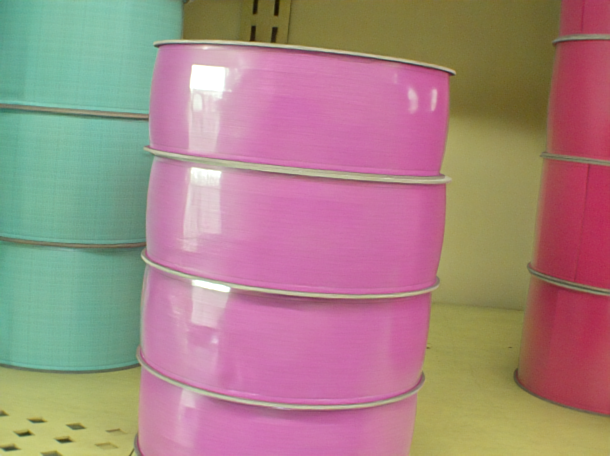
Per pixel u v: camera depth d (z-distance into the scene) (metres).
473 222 0.751
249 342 0.315
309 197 0.304
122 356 0.478
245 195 0.306
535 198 0.746
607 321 0.464
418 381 0.358
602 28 0.465
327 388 0.319
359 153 0.307
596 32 0.469
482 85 0.738
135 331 0.483
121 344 0.476
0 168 0.445
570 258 0.477
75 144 0.444
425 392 0.490
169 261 0.326
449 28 0.735
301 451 0.324
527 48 0.733
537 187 0.745
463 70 0.738
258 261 0.307
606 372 0.465
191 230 0.317
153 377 0.348
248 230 0.306
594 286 0.468
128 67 0.453
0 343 0.456
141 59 0.458
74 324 0.458
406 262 0.322
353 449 0.331
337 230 0.306
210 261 0.313
